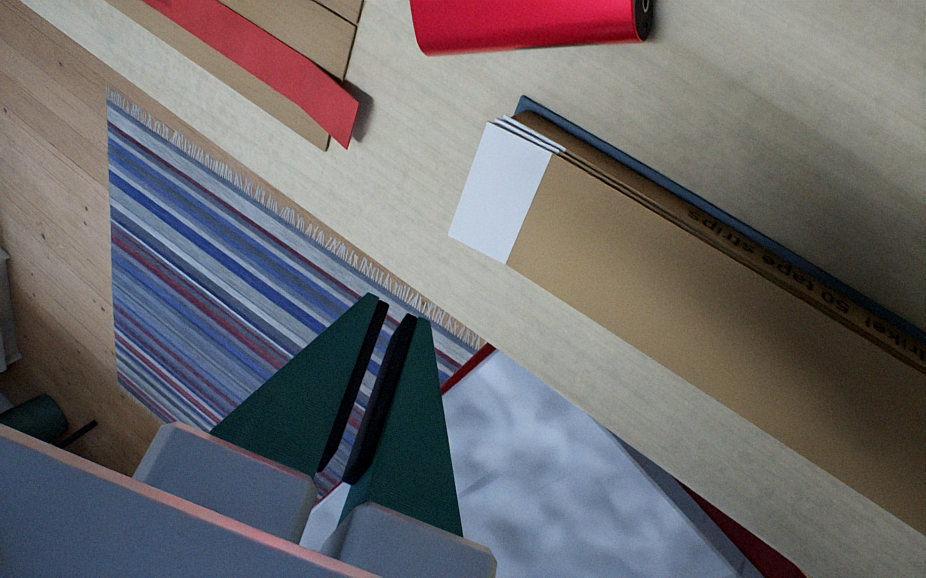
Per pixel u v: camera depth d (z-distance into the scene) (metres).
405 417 0.098
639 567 0.379
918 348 0.208
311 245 1.670
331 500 0.514
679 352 0.238
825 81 0.197
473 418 0.396
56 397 2.971
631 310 0.241
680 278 0.226
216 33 0.309
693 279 0.224
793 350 0.216
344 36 0.275
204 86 0.333
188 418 2.383
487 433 0.395
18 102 2.109
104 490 0.053
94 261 2.271
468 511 0.435
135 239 2.072
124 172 1.953
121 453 2.846
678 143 0.228
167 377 2.336
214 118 0.339
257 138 0.329
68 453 0.054
